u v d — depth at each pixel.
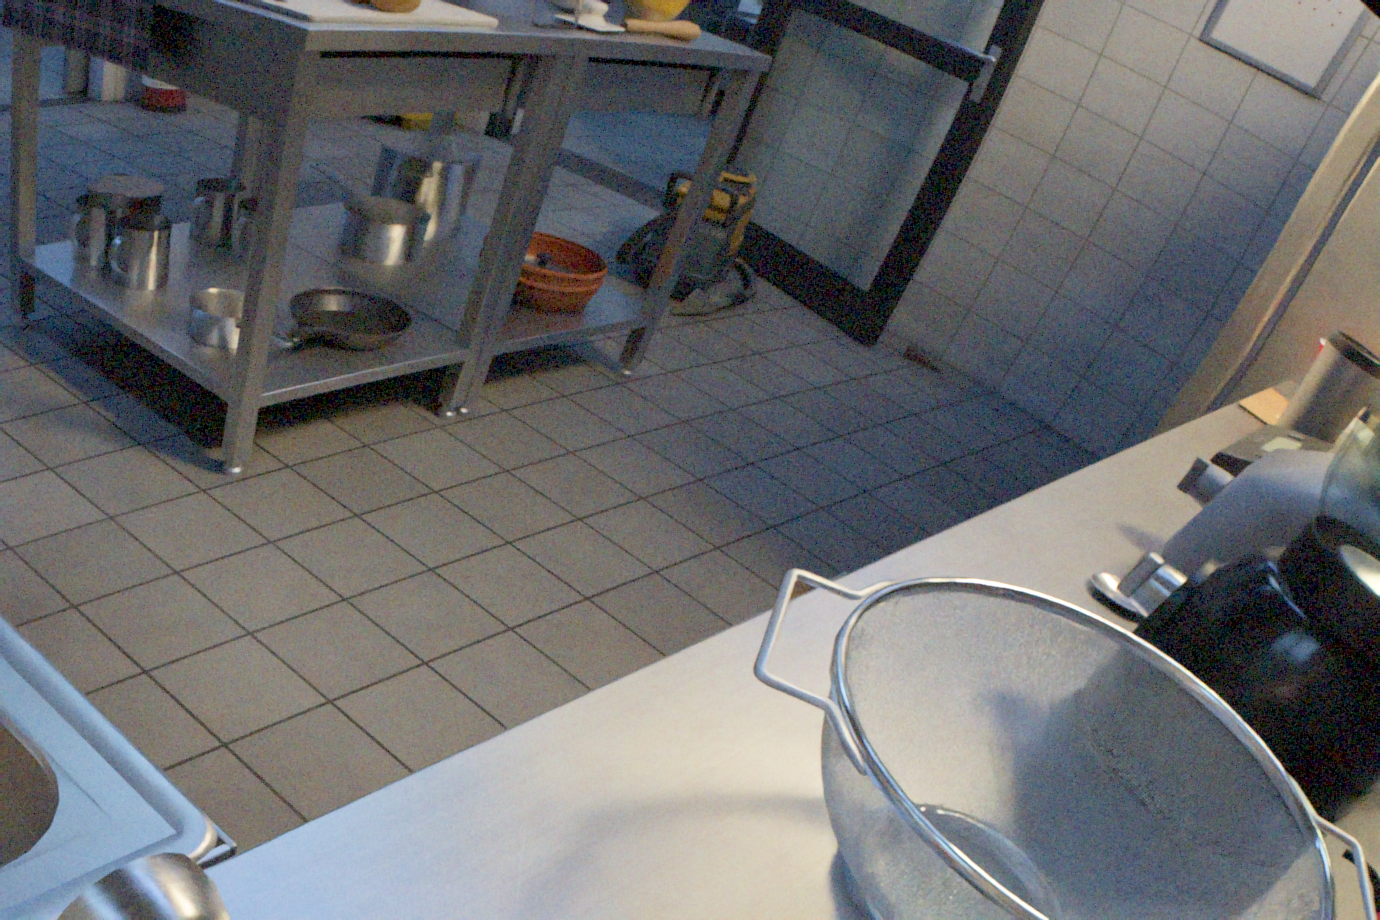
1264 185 1.933
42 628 1.826
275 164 1.592
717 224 2.748
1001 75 2.153
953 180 2.471
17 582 1.888
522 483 2.244
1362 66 1.528
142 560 1.955
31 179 2.120
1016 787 0.511
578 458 2.334
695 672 0.573
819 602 0.627
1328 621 0.442
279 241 1.714
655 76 1.883
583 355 2.650
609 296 2.478
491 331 2.189
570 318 2.366
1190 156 2.050
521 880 0.477
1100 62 2.056
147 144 3.290
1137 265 2.390
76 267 2.254
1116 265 2.440
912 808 0.371
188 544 1.997
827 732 0.431
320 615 1.917
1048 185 2.443
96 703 1.737
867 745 0.387
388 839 0.483
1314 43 1.573
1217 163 2.001
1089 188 2.353
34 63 1.894
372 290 2.327
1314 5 1.516
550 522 2.169
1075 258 2.522
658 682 0.564
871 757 0.384
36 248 2.300
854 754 0.387
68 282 2.206
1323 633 0.442
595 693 0.553
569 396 2.503
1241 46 1.711
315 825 0.483
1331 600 0.436
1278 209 1.946
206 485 2.113
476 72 1.686
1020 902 0.351
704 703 0.559
